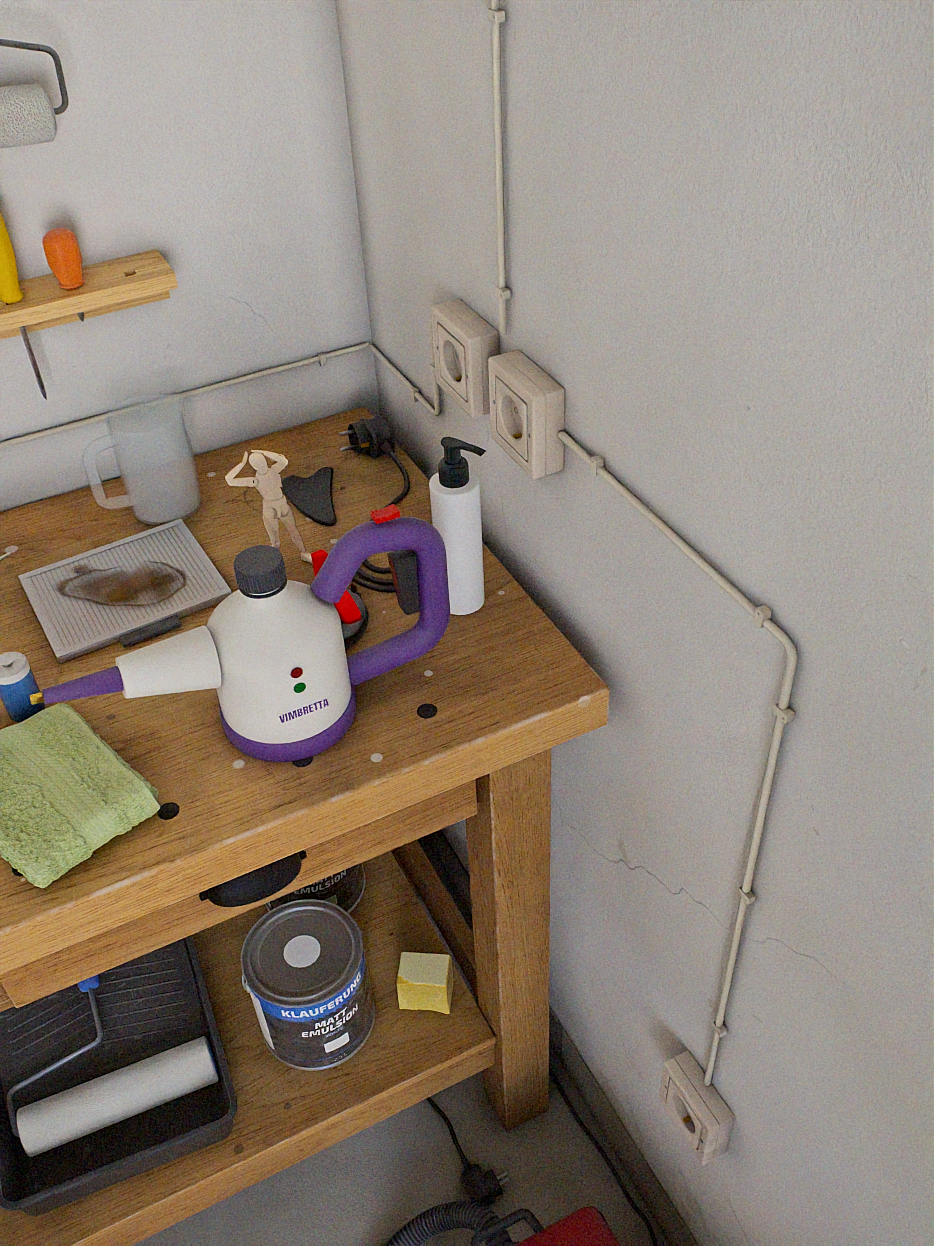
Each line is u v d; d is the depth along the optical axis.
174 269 1.226
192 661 0.923
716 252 0.717
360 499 1.278
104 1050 1.446
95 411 1.281
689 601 0.895
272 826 0.940
